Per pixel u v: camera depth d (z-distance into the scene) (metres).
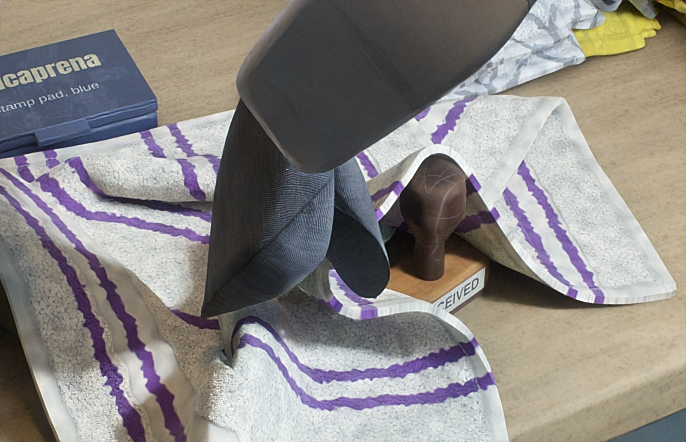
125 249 0.676
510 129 0.744
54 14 0.862
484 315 0.652
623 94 0.806
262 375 0.550
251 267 0.501
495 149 0.736
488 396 0.592
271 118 0.386
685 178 0.742
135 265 0.667
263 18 0.864
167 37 0.843
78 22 0.855
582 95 0.804
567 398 0.610
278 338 0.588
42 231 0.628
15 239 0.610
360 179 0.516
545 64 0.806
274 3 0.880
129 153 0.739
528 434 0.599
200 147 0.744
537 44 0.800
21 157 0.726
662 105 0.798
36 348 0.579
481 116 0.747
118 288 0.616
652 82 0.817
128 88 0.761
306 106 0.380
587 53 0.824
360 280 0.553
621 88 0.811
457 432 0.585
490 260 0.684
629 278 0.670
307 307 0.631
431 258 0.631
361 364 0.617
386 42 0.364
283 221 0.490
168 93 0.795
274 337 0.582
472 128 0.740
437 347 0.608
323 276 0.579
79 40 0.800
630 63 0.834
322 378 0.607
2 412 0.595
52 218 0.646
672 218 0.714
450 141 0.730
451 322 0.594
